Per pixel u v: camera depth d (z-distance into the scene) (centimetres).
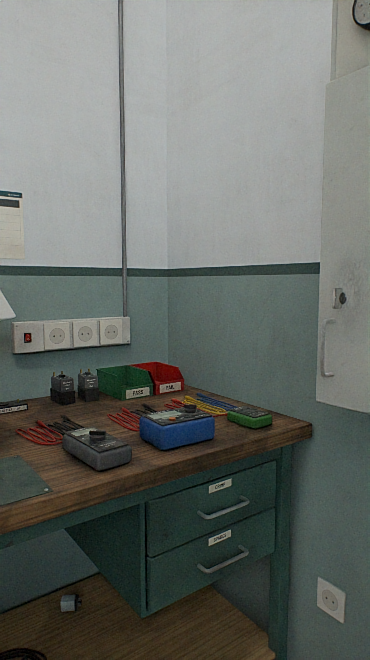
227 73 138.5
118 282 159.8
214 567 104.1
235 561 112.8
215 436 109.0
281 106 122.4
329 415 116.3
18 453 98.1
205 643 129.8
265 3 124.7
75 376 153.2
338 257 89.4
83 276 151.8
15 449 100.5
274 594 125.2
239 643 129.8
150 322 169.1
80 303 152.0
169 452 98.7
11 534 78.8
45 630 134.7
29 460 94.3
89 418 123.5
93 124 149.4
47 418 123.5
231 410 120.3
